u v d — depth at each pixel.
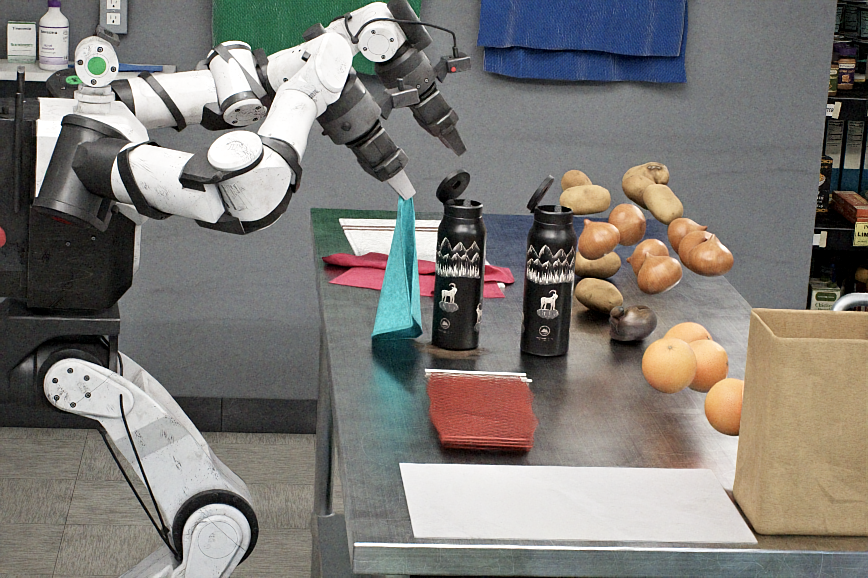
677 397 2.948
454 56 3.420
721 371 2.820
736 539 2.394
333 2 5.045
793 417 2.384
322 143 5.237
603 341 3.223
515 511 2.446
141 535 4.660
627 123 5.297
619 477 2.587
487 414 2.769
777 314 2.487
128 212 3.051
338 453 2.699
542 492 2.517
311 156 5.243
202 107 3.360
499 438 2.664
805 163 5.370
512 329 3.263
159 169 2.794
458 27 5.190
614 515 2.451
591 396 2.930
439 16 5.179
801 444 2.395
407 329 3.184
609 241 3.260
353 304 3.362
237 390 5.390
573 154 5.306
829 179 6.058
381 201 5.292
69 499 4.860
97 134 2.877
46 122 2.999
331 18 5.057
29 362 3.148
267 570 4.499
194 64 5.153
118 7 5.050
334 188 5.271
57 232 3.035
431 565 2.338
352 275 3.547
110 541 4.614
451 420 2.735
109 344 3.203
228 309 5.330
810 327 2.496
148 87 3.334
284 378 5.393
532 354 3.128
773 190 5.381
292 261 5.312
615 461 2.654
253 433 5.417
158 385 3.308
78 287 3.081
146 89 3.331
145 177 2.802
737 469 2.520
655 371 2.715
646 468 2.627
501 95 5.247
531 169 5.306
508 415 2.787
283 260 5.309
